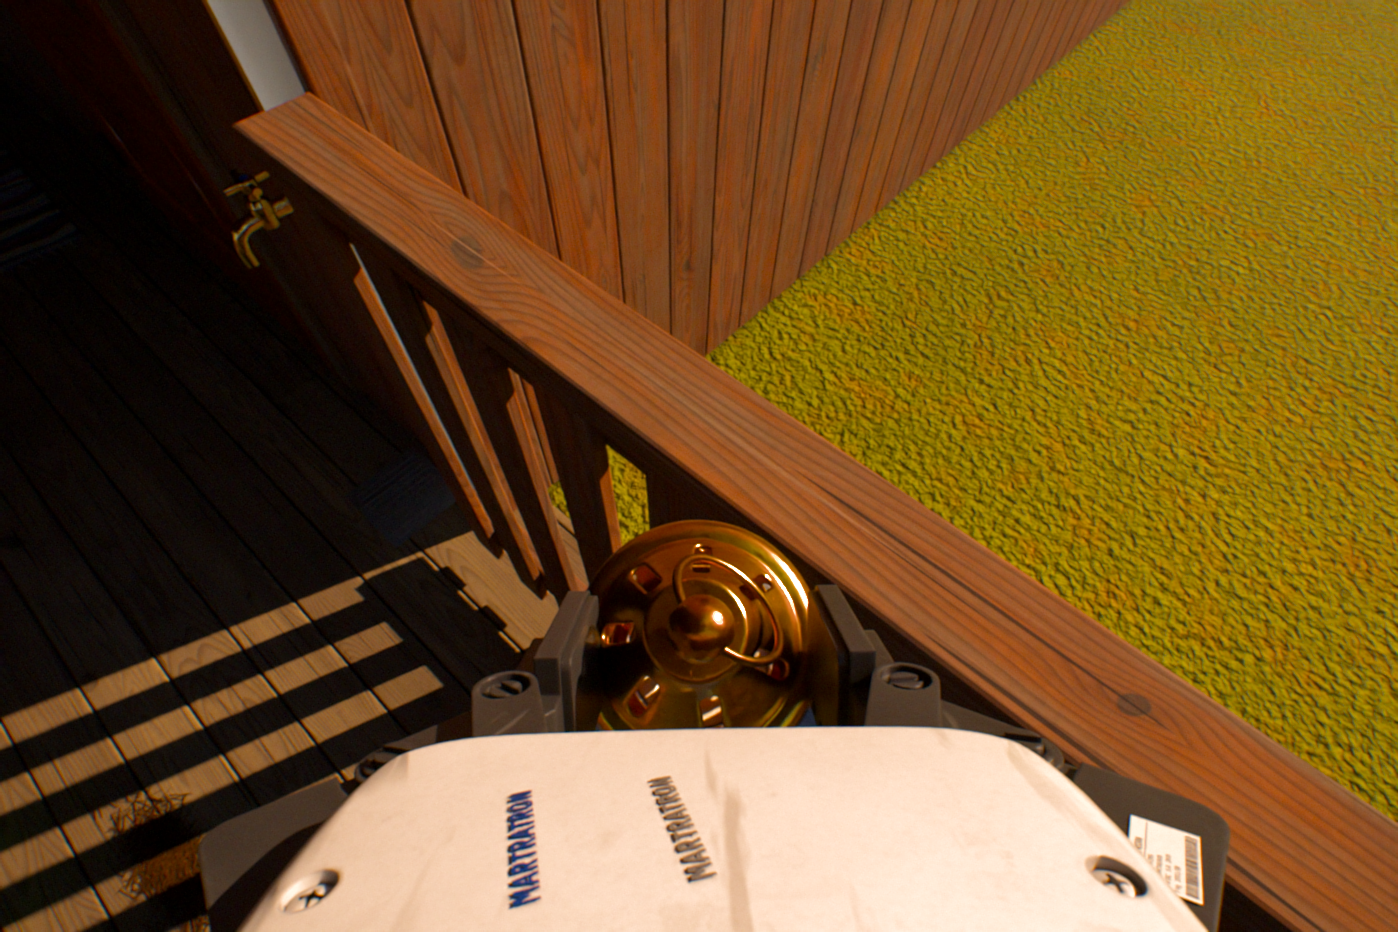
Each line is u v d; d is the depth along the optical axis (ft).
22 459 5.162
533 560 3.978
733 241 5.151
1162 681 1.265
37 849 3.762
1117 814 0.320
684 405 1.604
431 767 0.293
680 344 1.711
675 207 4.330
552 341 1.708
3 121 7.616
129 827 3.821
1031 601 1.347
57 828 3.826
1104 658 1.287
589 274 4.059
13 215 6.699
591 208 3.738
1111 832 0.243
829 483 1.491
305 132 2.191
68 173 7.116
